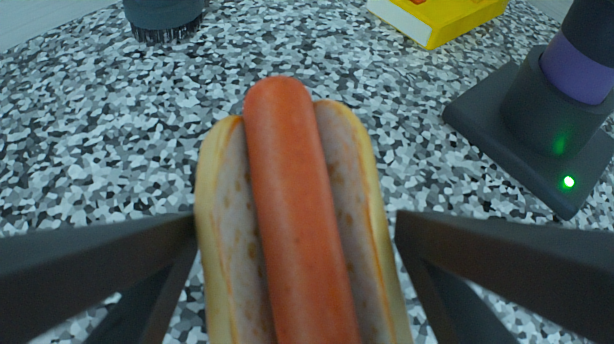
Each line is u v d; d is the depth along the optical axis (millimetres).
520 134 236
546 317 51
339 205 109
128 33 284
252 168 104
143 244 78
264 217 99
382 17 317
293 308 90
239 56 278
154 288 88
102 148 221
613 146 248
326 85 269
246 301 98
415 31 300
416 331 179
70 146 219
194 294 179
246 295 99
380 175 229
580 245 53
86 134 225
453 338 79
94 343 75
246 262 102
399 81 279
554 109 211
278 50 286
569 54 197
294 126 101
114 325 79
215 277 96
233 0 320
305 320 88
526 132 231
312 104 109
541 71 217
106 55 268
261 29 299
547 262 51
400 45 305
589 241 54
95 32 282
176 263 95
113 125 231
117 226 79
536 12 375
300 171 97
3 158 209
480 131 241
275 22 306
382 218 104
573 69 198
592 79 195
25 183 201
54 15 279
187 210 204
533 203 229
